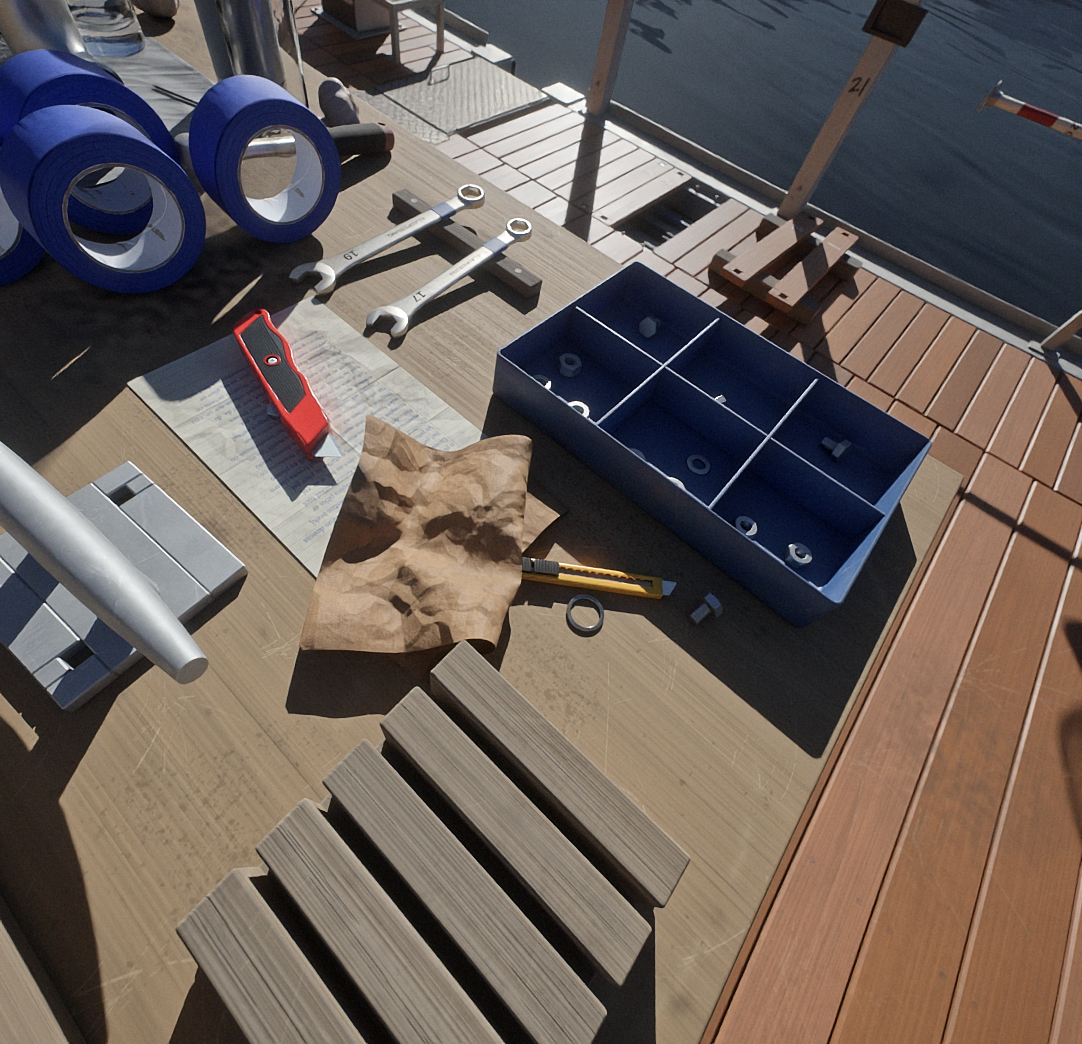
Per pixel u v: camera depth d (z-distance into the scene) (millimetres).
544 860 243
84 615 310
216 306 470
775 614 384
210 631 325
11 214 434
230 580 335
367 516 359
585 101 2694
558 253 583
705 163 2501
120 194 500
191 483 376
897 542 434
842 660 372
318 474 392
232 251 512
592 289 483
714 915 284
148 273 456
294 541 362
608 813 257
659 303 527
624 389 479
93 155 384
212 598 332
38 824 267
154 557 334
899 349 1942
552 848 246
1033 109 1692
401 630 323
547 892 237
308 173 519
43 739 285
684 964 271
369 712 313
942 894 1032
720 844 302
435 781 254
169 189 432
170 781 282
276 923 221
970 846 1084
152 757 287
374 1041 220
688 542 401
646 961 270
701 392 436
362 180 606
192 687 307
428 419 434
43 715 291
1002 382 1915
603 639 356
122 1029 235
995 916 1027
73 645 302
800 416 492
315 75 721
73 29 485
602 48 2413
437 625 315
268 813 280
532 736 271
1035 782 1171
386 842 239
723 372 510
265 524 366
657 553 397
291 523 369
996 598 1413
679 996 265
